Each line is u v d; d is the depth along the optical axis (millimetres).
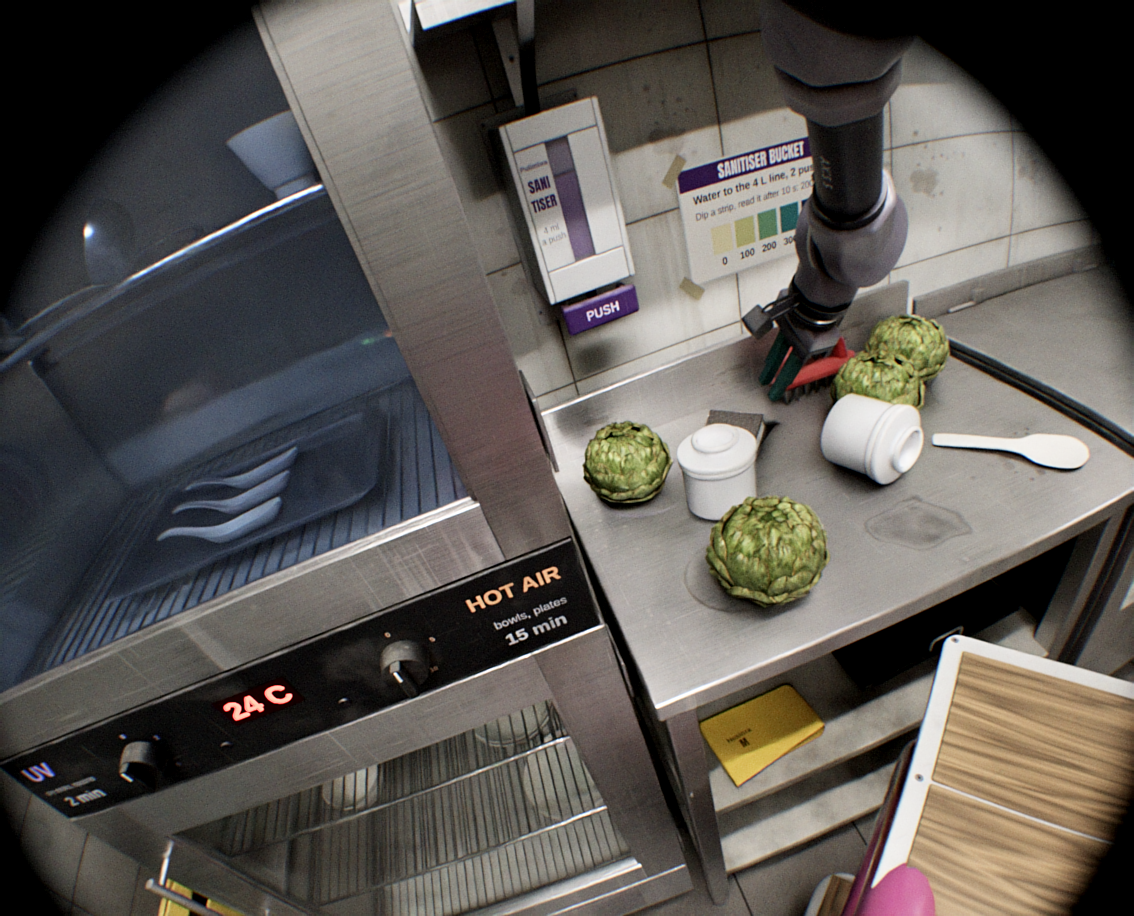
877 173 372
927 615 924
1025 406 722
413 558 420
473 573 449
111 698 429
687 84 664
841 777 1055
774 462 787
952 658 374
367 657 470
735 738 847
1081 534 677
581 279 687
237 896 675
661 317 856
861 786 1030
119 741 460
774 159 743
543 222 636
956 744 330
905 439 630
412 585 435
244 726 485
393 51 237
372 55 235
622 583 695
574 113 572
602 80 643
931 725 345
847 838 1155
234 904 688
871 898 283
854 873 1099
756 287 861
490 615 475
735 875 1171
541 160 595
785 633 574
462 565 435
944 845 291
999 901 259
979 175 814
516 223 714
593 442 783
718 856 924
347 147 258
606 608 1120
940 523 619
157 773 465
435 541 416
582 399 885
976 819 294
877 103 279
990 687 348
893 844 302
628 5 593
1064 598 742
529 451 389
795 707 855
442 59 591
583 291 697
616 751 658
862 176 366
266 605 413
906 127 747
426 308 316
